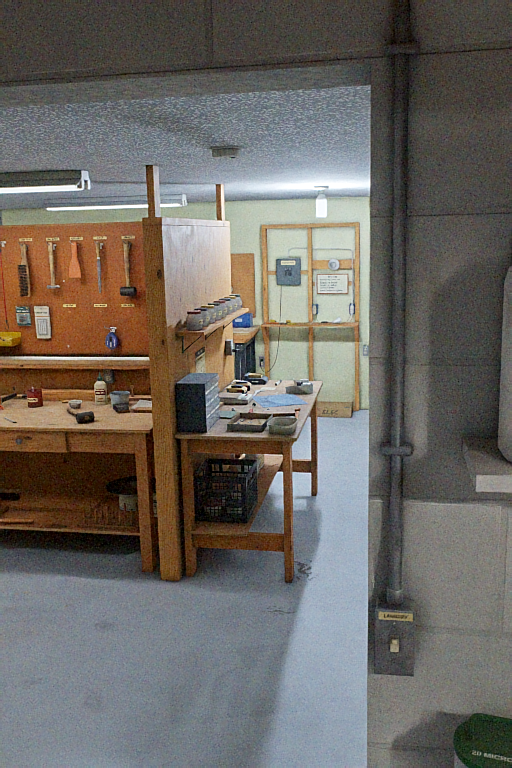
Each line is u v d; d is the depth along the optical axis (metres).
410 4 0.949
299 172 4.223
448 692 1.124
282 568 4.090
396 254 0.994
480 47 0.944
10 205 7.291
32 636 3.452
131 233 4.439
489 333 1.010
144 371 4.621
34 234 4.550
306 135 2.636
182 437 3.835
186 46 1.009
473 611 1.092
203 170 3.939
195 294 4.237
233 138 2.668
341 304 7.551
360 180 5.002
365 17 0.961
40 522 4.306
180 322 3.942
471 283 1.002
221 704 2.917
